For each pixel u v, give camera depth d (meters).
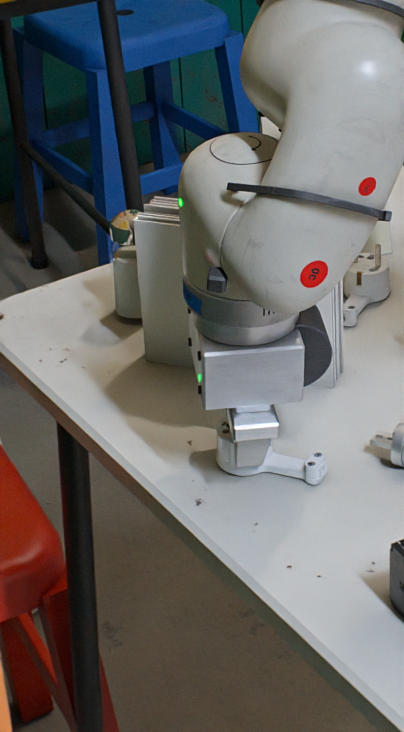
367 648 0.874
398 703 0.836
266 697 1.840
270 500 0.998
